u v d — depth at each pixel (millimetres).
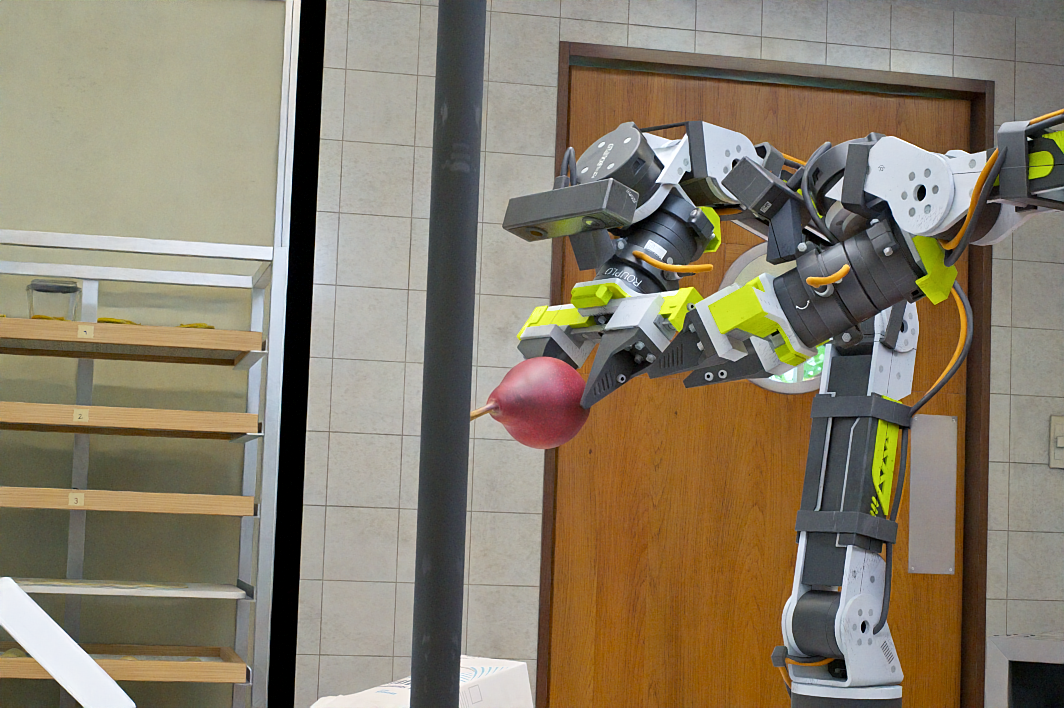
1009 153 1230
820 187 1384
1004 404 4305
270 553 3406
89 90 3942
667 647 4152
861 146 1344
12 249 3885
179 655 3747
